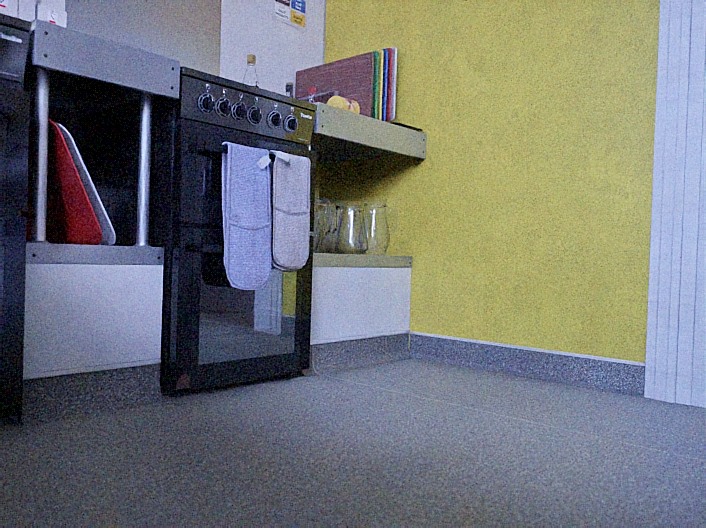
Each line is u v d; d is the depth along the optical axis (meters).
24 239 1.318
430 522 0.929
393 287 2.385
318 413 1.545
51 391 1.430
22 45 1.314
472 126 2.288
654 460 1.260
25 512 0.918
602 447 1.337
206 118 1.678
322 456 1.217
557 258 2.057
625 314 1.906
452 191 2.345
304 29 2.732
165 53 2.219
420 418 1.529
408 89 2.495
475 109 2.280
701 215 1.756
